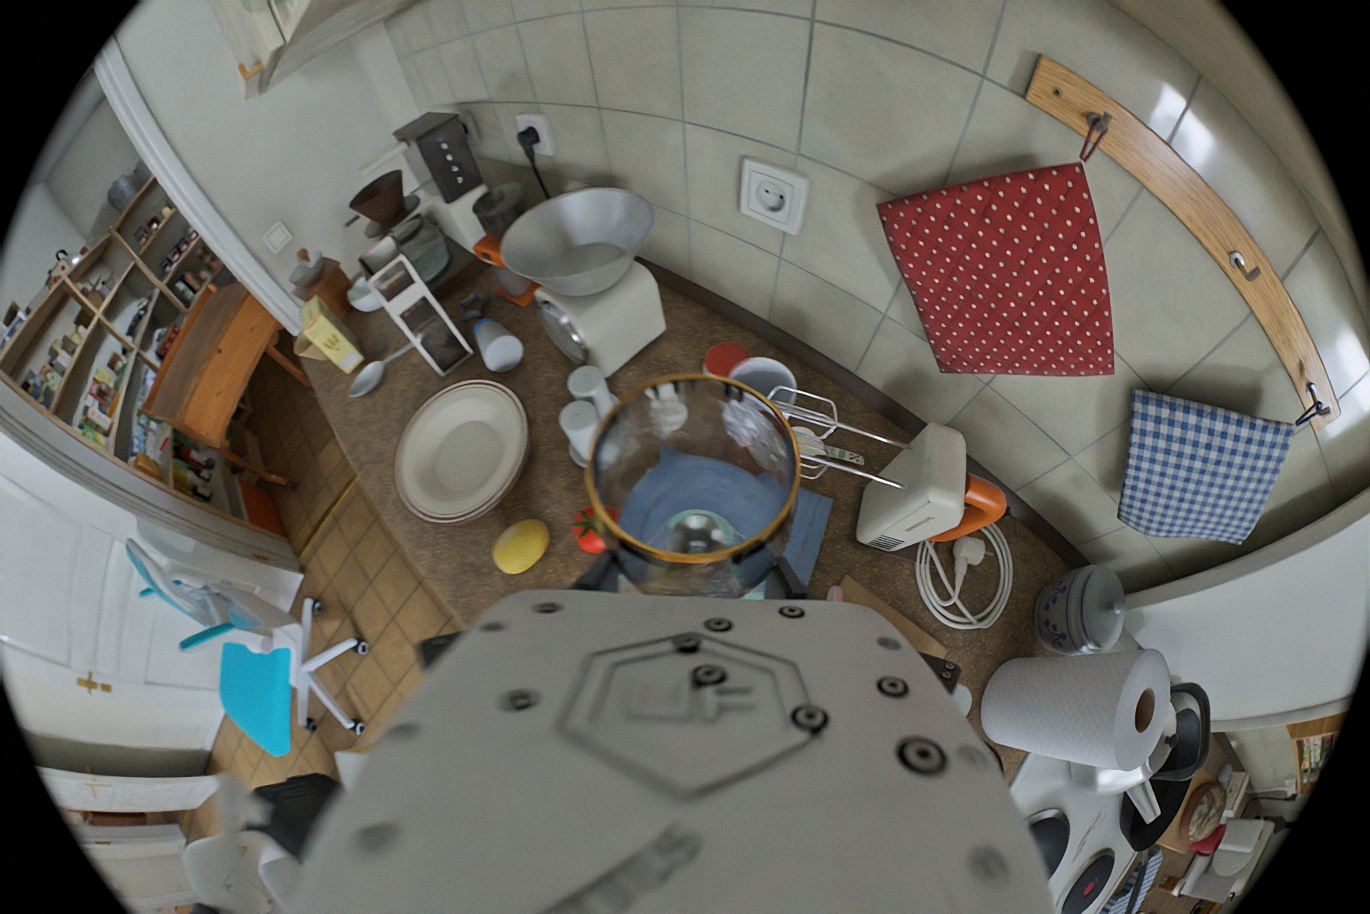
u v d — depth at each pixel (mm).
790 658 68
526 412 531
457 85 491
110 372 600
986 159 211
